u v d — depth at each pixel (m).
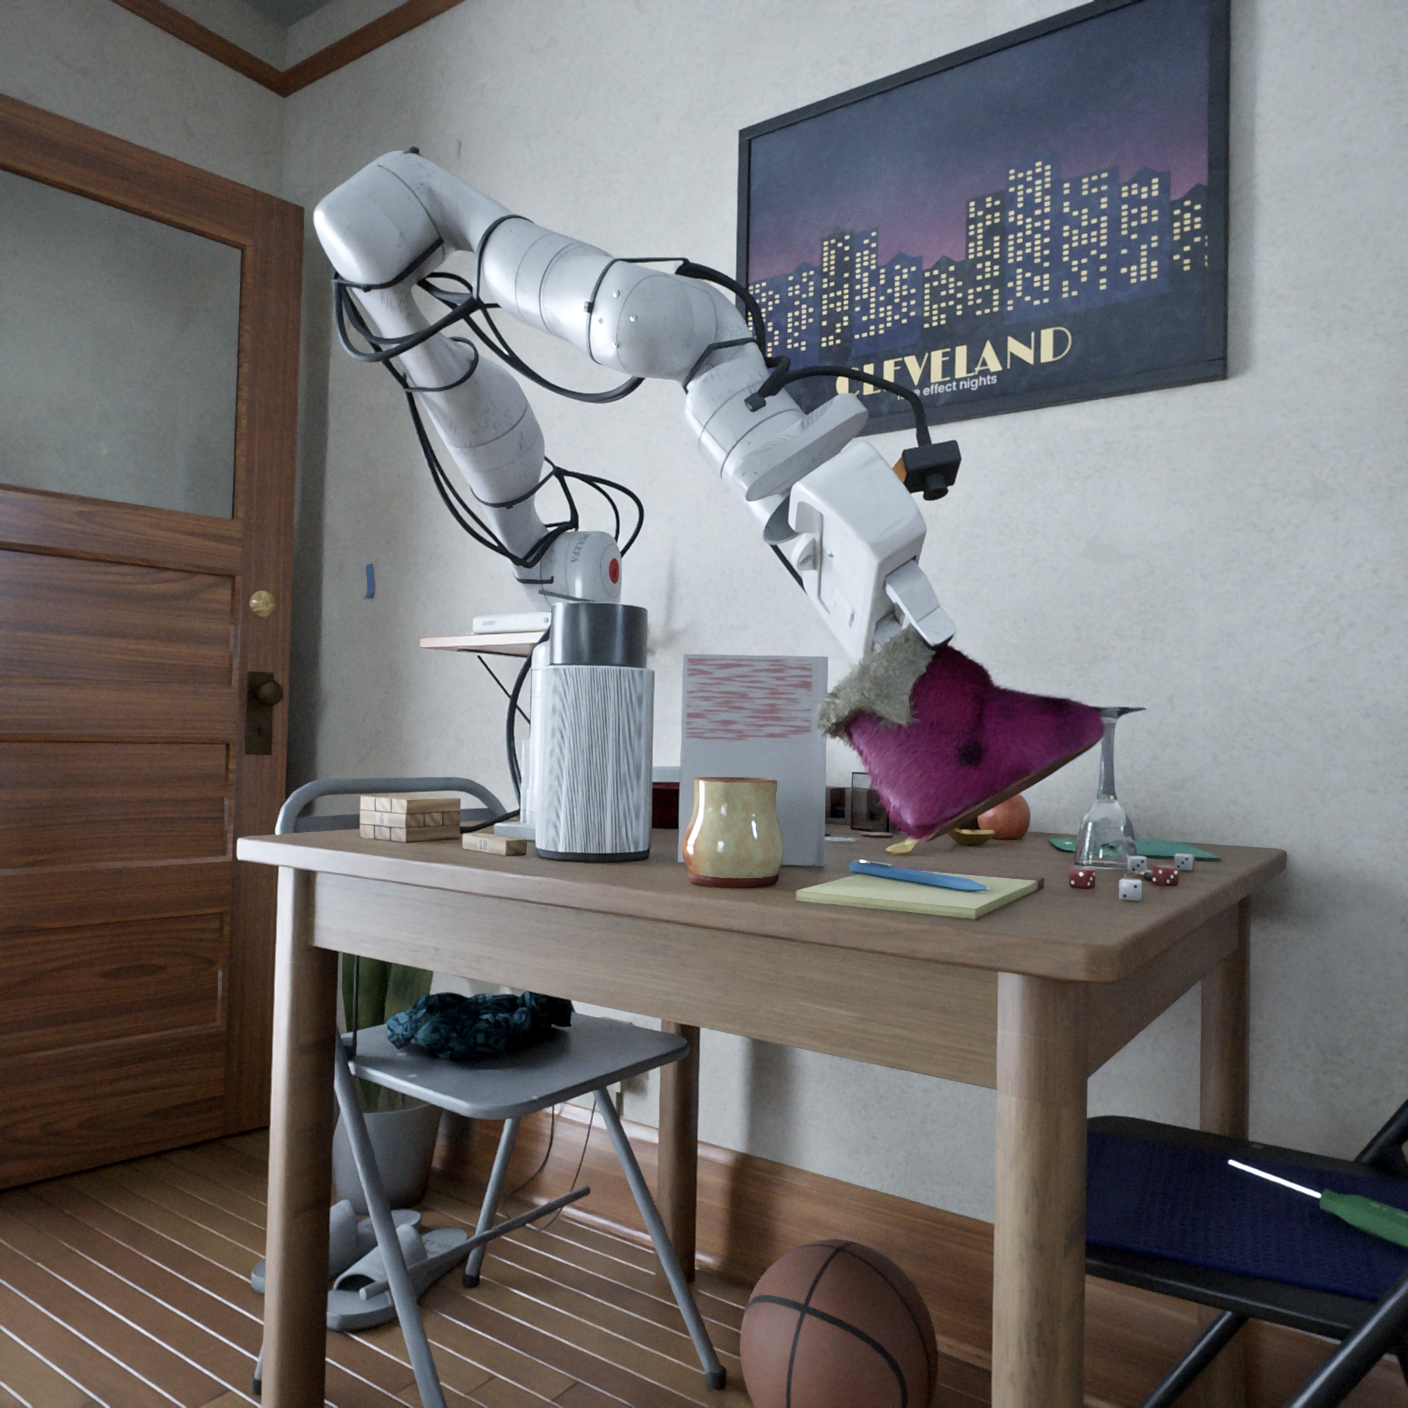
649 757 1.023
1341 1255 0.852
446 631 2.193
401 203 0.864
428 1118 1.931
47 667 2.014
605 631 0.996
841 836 1.312
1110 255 1.444
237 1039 2.246
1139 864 0.989
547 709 1.006
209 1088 2.206
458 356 0.968
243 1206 1.925
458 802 1.177
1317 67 1.325
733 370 0.700
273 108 2.562
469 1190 2.013
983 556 1.548
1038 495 1.505
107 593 2.087
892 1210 1.580
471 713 2.143
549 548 1.189
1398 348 1.266
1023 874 0.968
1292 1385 1.277
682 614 1.852
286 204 2.324
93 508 2.056
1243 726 1.347
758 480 0.634
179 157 2.374
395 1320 1.564
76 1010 2.047
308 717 2.447
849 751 1.660
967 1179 1.530
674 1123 1.678
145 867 2.120
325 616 2.424
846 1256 1.294
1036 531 1.505
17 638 1.980
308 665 2.454
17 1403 1.354
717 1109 1.776
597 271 0.732
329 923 1.104
